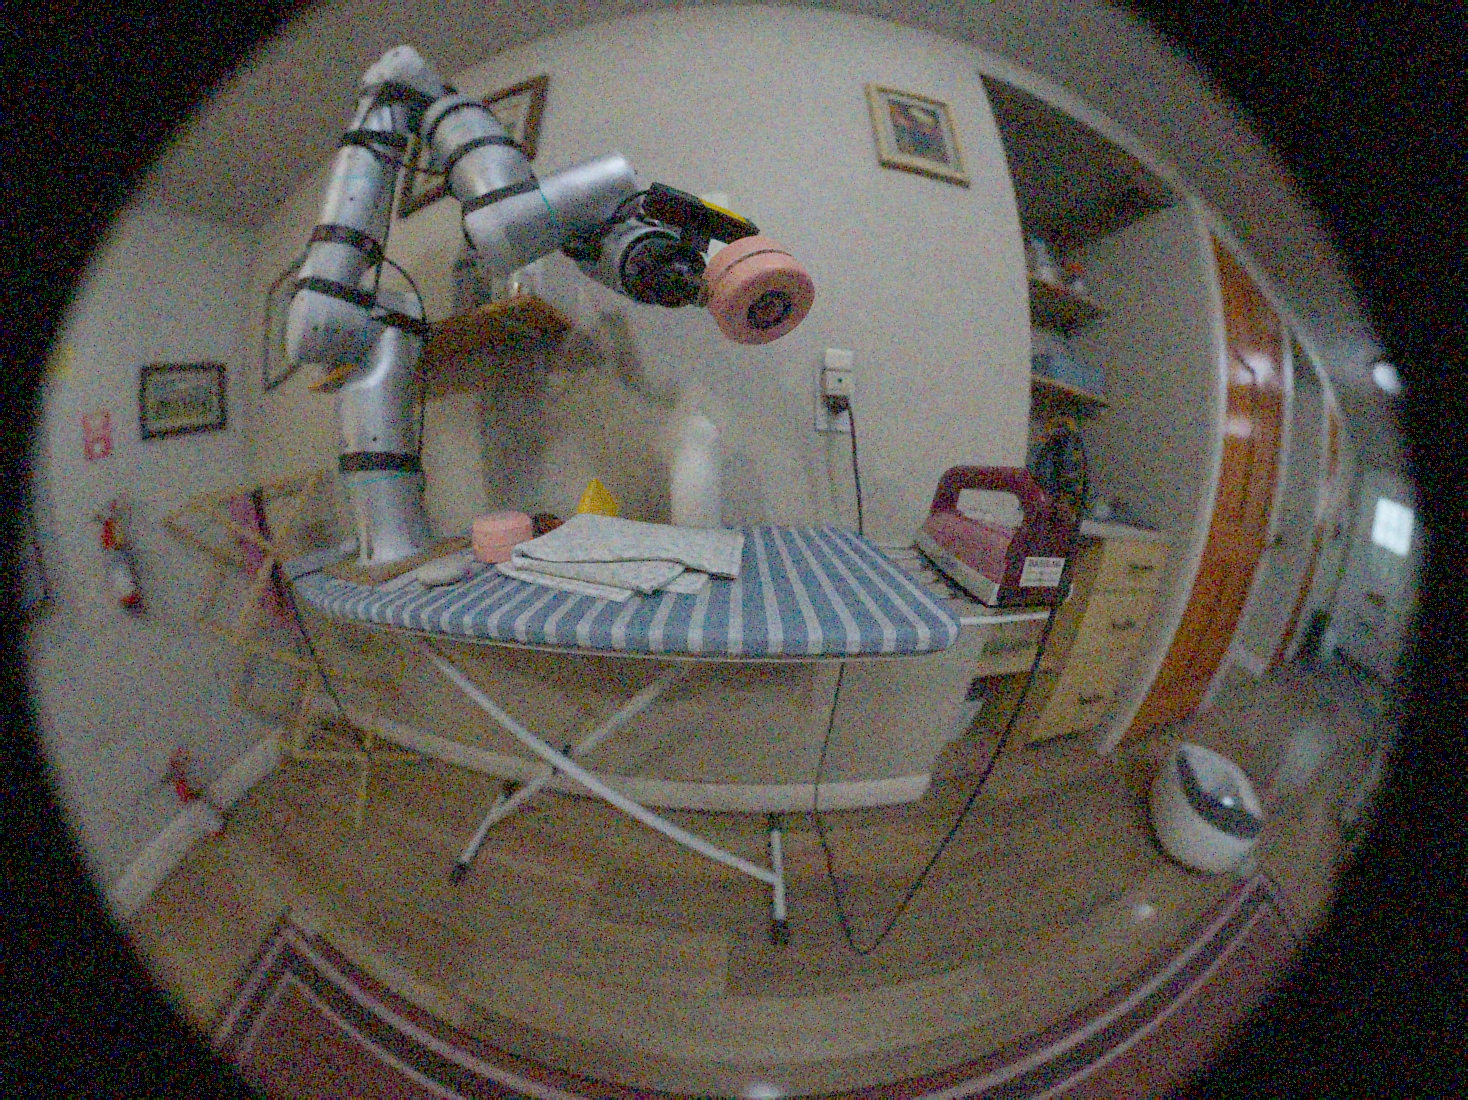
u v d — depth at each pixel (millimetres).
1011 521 602
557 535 410
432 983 323
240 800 460
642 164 409
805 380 551
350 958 276
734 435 592
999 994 301
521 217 244
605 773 915
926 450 574
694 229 250
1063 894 457
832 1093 204
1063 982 252
